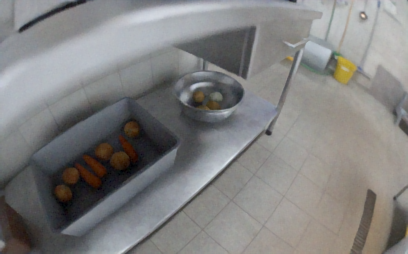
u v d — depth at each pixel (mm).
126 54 147
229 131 877
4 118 79
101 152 667
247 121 934
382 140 1189
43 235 423
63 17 191
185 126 882
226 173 940
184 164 732
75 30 114
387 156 1049
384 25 1191
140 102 991
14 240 263
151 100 1008
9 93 77
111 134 794
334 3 1591
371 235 613
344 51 1910
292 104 1415
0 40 274
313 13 490
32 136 618
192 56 1198
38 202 513
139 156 738
